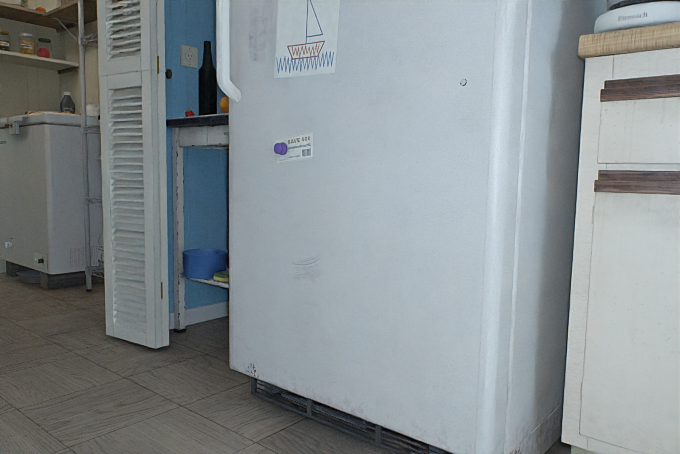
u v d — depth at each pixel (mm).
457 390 1022
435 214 1027
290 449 1265
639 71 974
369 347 1151
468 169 977
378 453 1254
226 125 1882
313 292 1245
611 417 1026
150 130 1842
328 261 1209
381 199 1105
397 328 1101
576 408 1085
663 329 961
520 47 951
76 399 1517
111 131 1977
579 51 1013
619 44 969
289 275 1292
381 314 1125
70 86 3711
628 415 1007
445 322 1029
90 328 2195
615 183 986
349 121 1144
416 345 1074
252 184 1355
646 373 983
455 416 1029
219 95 2304
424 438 1077
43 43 3691
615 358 1015
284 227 1292
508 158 951
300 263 1266
